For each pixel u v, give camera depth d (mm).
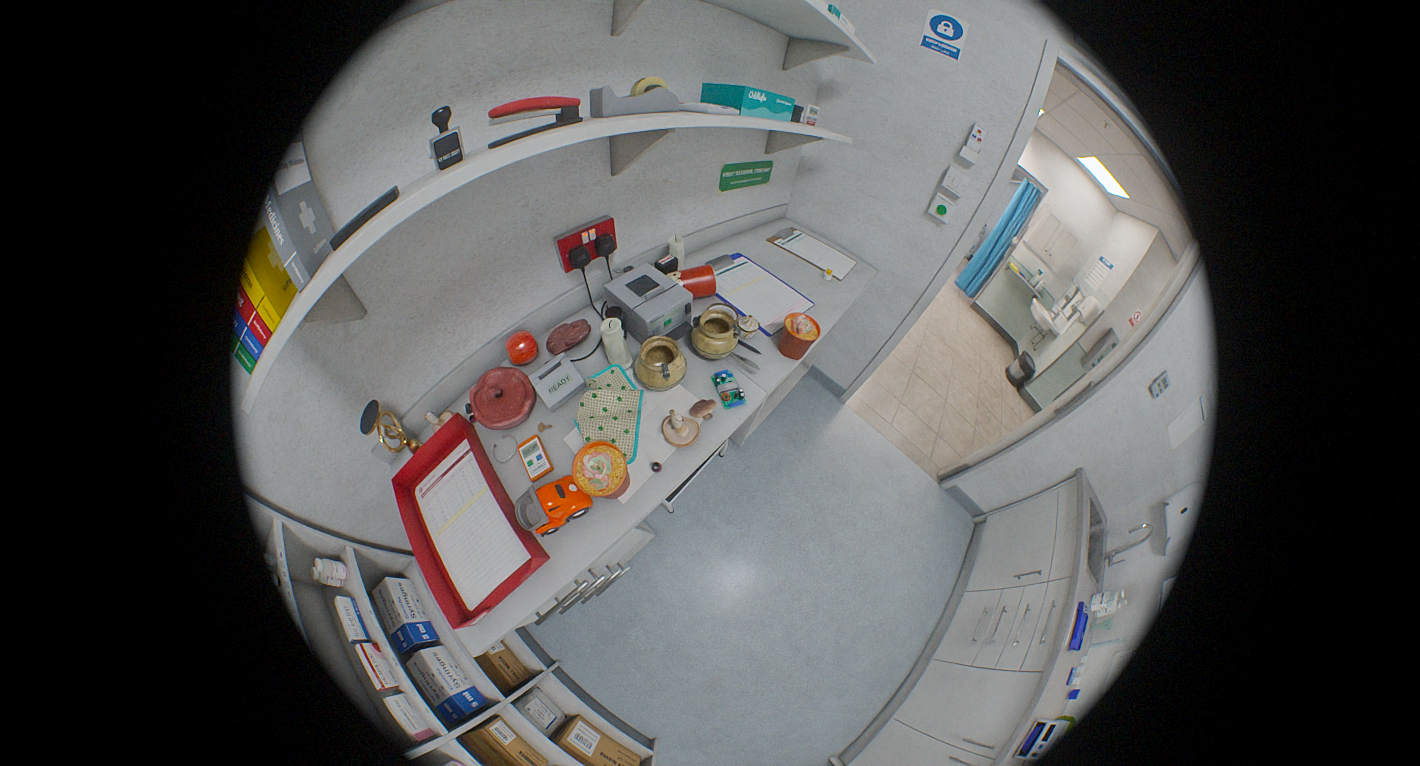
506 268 441
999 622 490
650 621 893
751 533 1186
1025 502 874
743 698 698
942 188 641
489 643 222
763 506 1266
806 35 347
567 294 605
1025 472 868
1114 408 353
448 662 241
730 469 1354
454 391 459
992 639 448
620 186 527
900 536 1212
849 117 681
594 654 744
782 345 653
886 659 795
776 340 694
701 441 523
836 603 1004
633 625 868
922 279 917
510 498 396
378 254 181
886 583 1059
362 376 230
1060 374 1537
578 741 295
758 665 811
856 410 1649
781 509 1266
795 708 659
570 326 599
